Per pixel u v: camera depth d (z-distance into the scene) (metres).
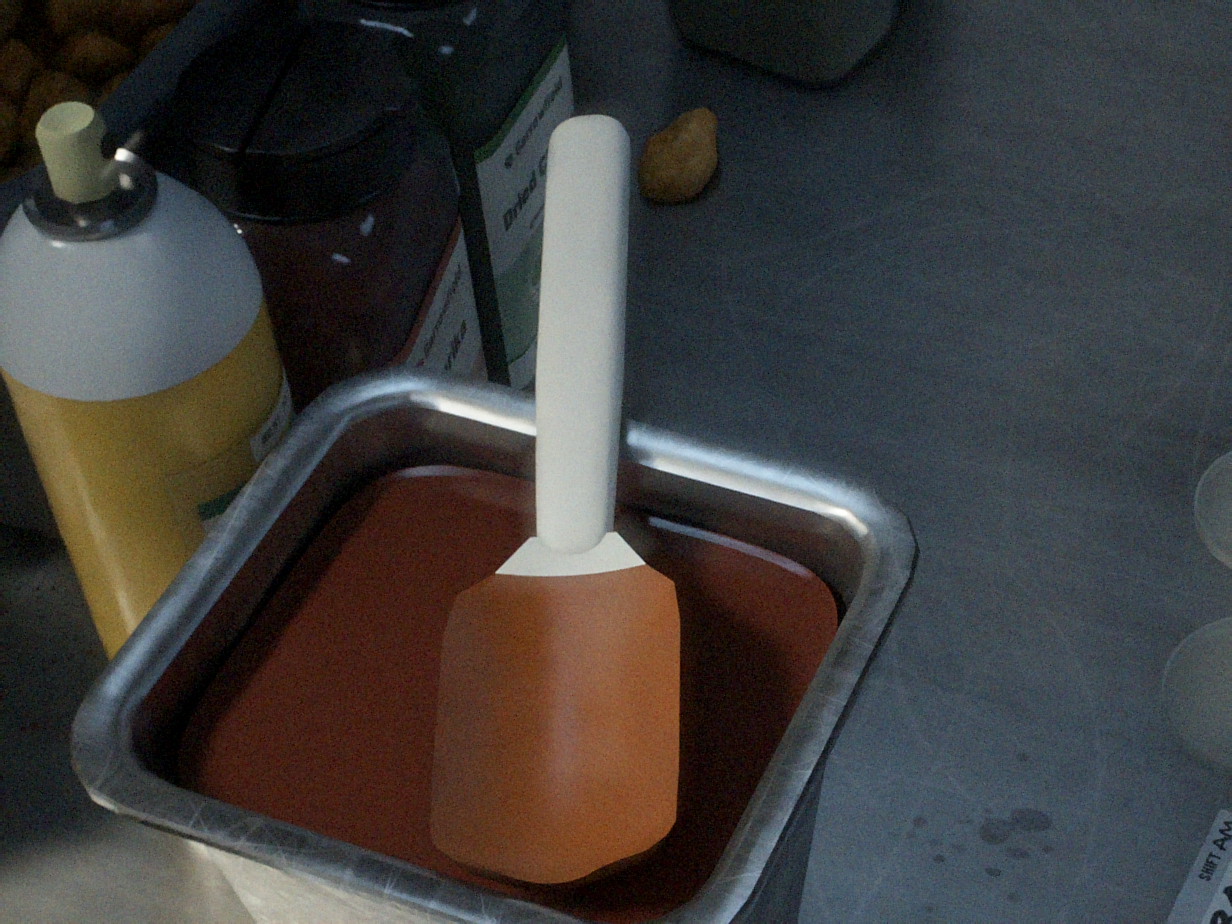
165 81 0.746
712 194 0.983
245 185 0.677
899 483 0.875
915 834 0.772
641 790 0.570
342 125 0.676
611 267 0.660
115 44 0.963
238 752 0.598
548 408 0.634
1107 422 0.895
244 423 0.645
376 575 0.637
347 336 0.703
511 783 0.577
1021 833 0.772
